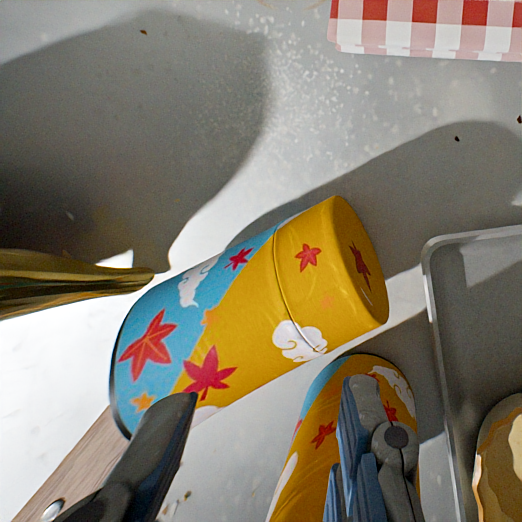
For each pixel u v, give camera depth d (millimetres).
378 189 277
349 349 281
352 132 275
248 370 206
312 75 274
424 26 246
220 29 272
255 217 277
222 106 274
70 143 274
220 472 283
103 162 274
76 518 114
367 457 126
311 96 274
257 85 274
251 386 214
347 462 138
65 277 240
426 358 282
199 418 215
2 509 281
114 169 275
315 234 212
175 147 275
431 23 246
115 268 265
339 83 274
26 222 275
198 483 283
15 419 280
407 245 279
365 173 277
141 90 273
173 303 215
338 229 216
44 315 278
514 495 277
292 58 273
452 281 278
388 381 259
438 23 246
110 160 274
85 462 259
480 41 246
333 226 212
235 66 273
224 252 235
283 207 277
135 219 276
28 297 228
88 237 276
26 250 233
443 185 277
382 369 266
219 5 271
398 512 114
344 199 258
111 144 274
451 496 285
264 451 283
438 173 277
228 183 276
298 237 215
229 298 207
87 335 279
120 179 275
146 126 274
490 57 267
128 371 205
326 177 276
